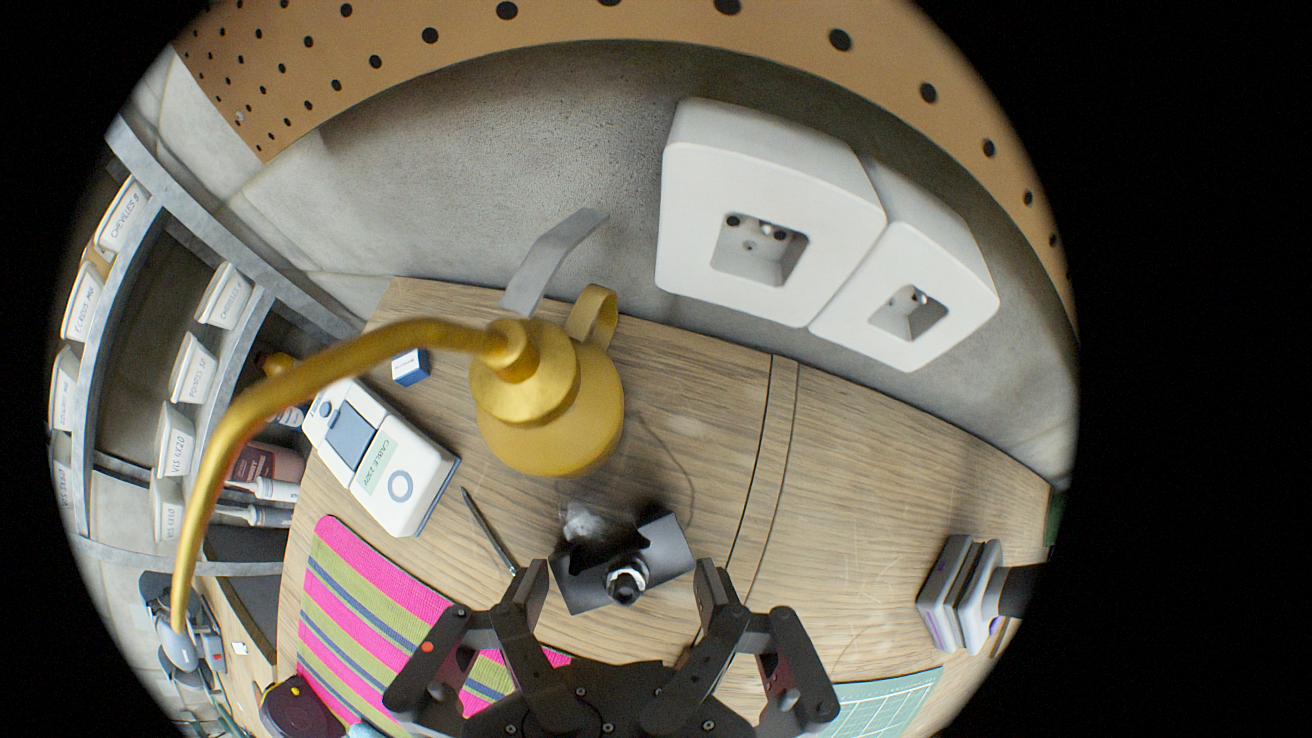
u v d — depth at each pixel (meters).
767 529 0.156
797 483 0.161
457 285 0.267
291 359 0.611
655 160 0.112
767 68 0.054
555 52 0.077
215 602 0.274
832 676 0.096
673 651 0.140
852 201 0.051
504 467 0.203
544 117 0.107
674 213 0.089
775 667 0.065
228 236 0.252
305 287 0.512
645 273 0.191
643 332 0.217
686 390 0.198
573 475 0.161
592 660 0.077
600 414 0.136
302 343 0.720
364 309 0.511
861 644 0.098
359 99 0.067
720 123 0.067
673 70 0.070
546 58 0.080
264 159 0.098
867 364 0.161
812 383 0.180
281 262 0.406
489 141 0.127
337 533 0.203
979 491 0.092
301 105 0.066
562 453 0.133
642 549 0.137
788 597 0.135
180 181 0.161
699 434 0.186
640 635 0.149
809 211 0.063
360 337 0.051
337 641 0.167
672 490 0.178
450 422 0.221
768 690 0.056
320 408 0.211
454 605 0.103
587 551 0.175
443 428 0.221
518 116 0.109
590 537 0.177
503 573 0.178
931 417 0.140
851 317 0.088
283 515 0.507
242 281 0.332
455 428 0.219
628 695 0.060
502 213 0.180
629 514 0.178
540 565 0.136
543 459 0.135
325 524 0.208
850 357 0.166
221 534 0.437
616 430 0.144
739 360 0.197
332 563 0.194
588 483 0.189
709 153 0.063
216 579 0.296
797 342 0.185
